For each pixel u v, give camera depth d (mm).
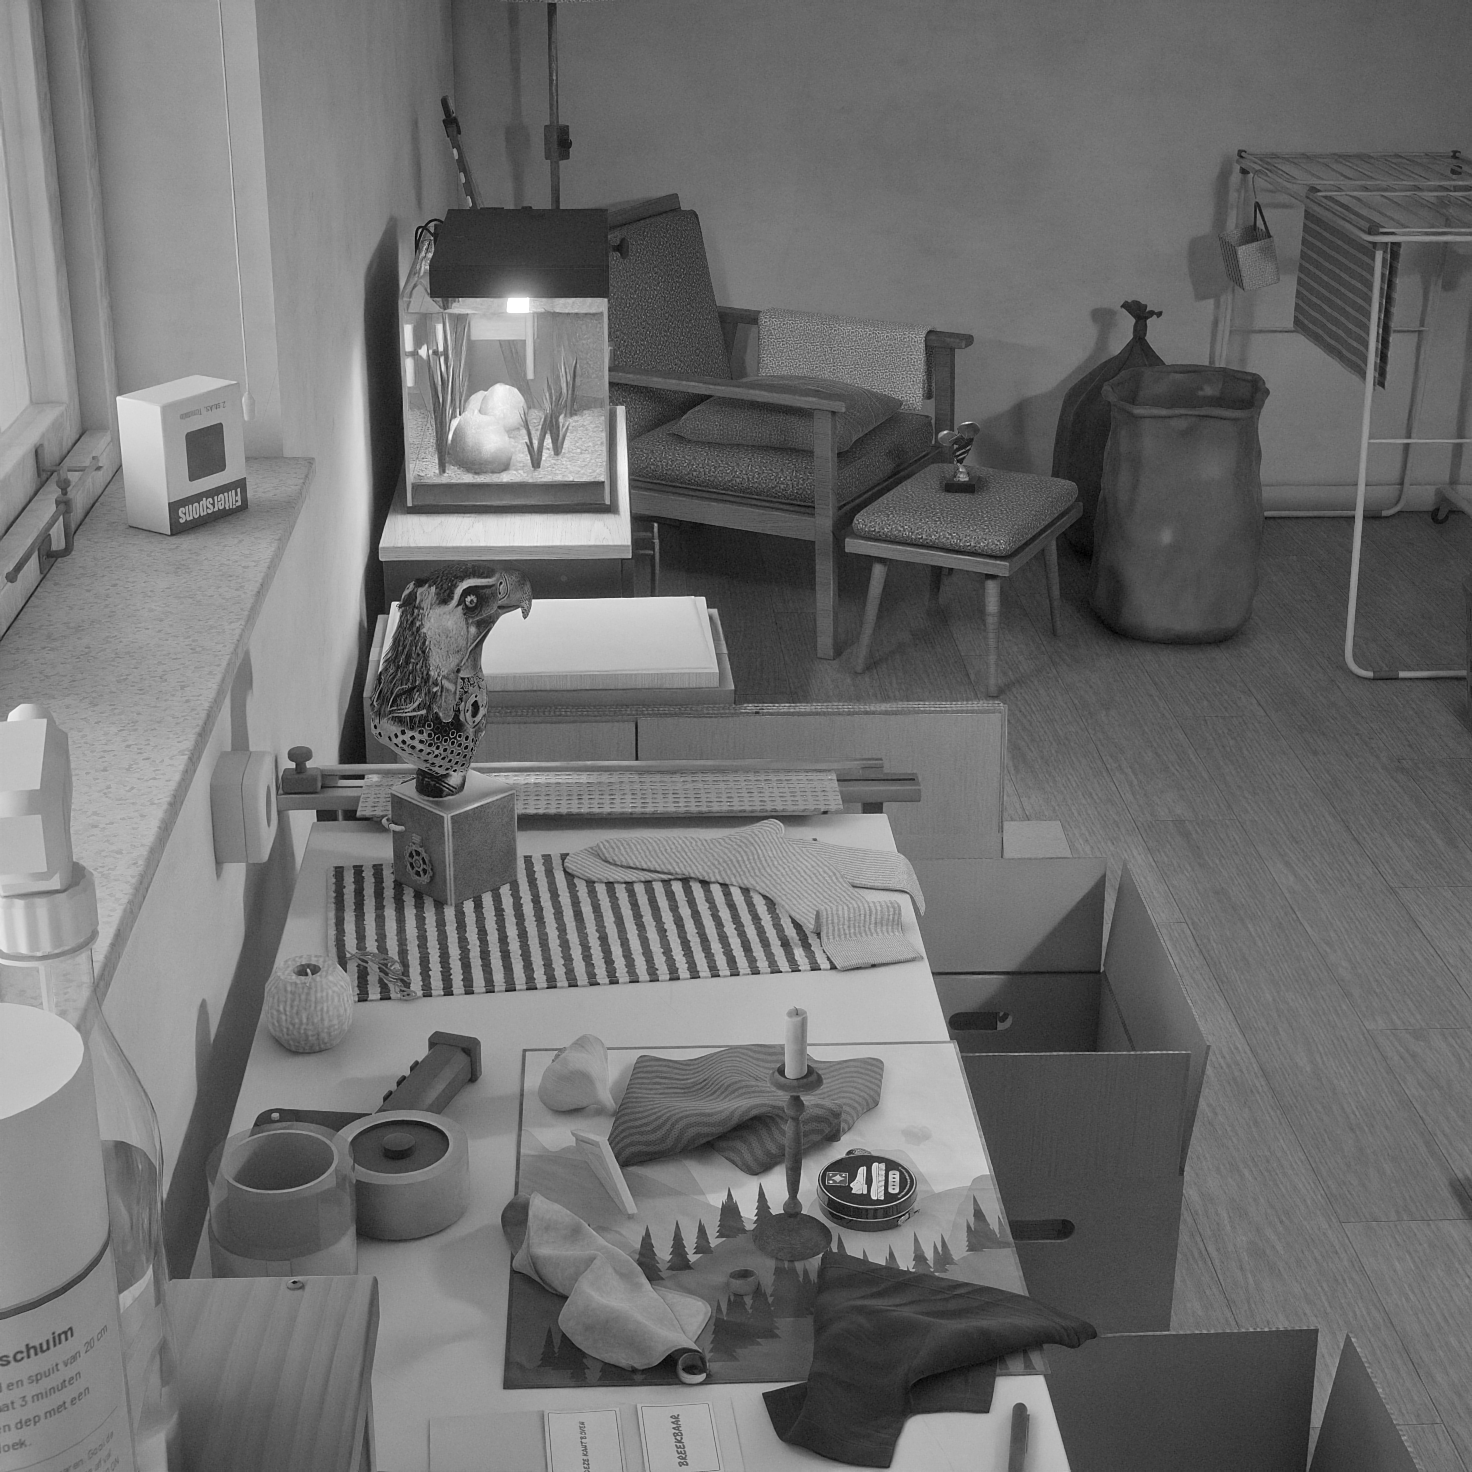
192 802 1958
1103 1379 2080
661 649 3114
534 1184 1804
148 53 2375
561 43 5569
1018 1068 2531
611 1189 1785
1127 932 2923
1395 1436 1947
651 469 5151
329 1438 783
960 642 5150
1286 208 5807
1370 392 4780
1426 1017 3598
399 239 4025
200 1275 1692
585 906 2246
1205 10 5617
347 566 3157
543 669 3041
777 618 5288
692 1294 1674
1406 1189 3156
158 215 2437
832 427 4858
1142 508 5028
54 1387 566
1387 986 3690
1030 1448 1523
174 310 2475
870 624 4927
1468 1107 3353
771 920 2222
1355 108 5723
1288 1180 3175
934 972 3029
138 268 2456
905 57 5623
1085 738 4639
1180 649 5120
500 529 3411
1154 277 5855
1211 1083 3411
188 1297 855
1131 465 5034
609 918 2223
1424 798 4377
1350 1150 3246
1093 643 5151
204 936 2008
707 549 5757
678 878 2299
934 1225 1757
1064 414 5740
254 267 2462
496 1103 1916
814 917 2218
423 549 3337
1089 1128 2566
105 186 2423
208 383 2297
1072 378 5942
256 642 2328
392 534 3385
